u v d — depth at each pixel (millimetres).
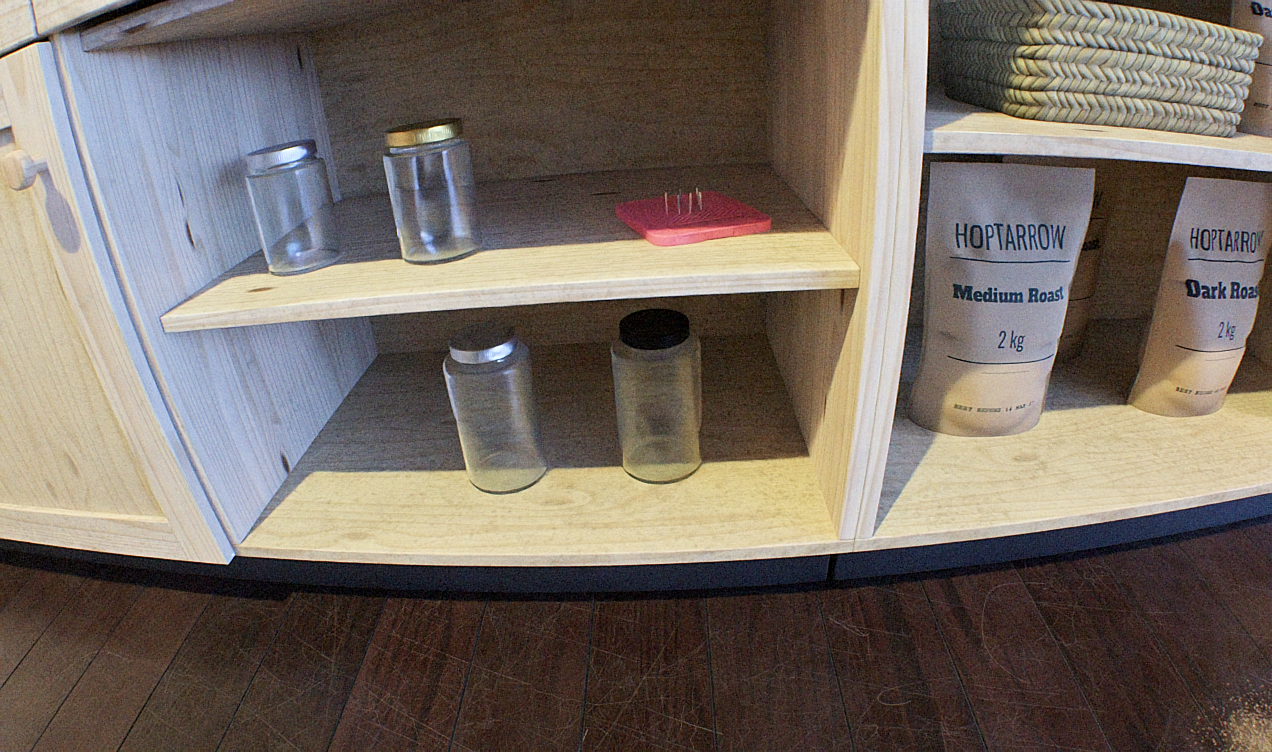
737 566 698
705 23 808
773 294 927
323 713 584
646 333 646
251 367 702
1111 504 589
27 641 637
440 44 832
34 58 387
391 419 874
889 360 511
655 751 541
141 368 531
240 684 612
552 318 1023
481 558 633
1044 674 547
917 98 413
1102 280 943
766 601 691
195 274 603
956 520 607
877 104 421
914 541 603
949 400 715
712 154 893
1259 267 618
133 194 507
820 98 572
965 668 573
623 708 585
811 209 653
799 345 762
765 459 733
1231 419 680
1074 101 484
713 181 800
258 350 718
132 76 491
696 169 874
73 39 412
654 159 900
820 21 537
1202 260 627
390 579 735
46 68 397
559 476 736
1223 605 558
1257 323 801
